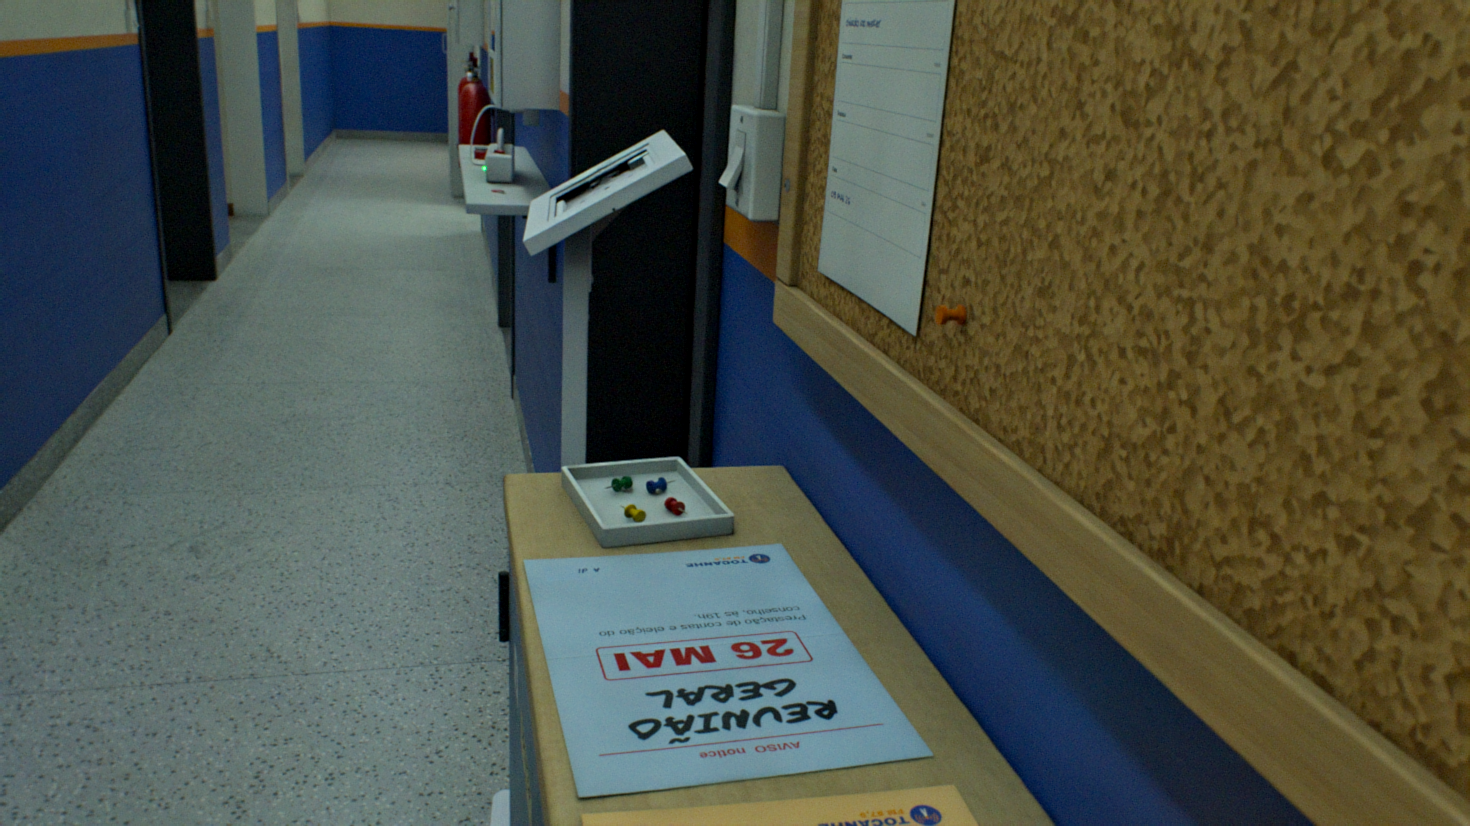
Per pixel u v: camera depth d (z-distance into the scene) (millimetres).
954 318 484
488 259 6163
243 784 1981
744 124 809
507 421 3844
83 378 3527
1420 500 259
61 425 3317
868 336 596
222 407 3812
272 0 7642
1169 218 346
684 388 2192
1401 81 262
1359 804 270
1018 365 440
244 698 2226
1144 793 392
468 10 6185
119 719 2138
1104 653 415
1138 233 362
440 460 3473
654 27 1974
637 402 2178
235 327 4757
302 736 2121
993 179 457
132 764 2015
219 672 2307
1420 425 258
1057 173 409
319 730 2141
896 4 548
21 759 2010
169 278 5467
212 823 1882
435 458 3486
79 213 3519
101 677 2265
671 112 2025
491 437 3689
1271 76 302
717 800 448
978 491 461
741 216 911
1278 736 296
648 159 1569
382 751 2092
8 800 1907
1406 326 261
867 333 597
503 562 2846
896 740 492
